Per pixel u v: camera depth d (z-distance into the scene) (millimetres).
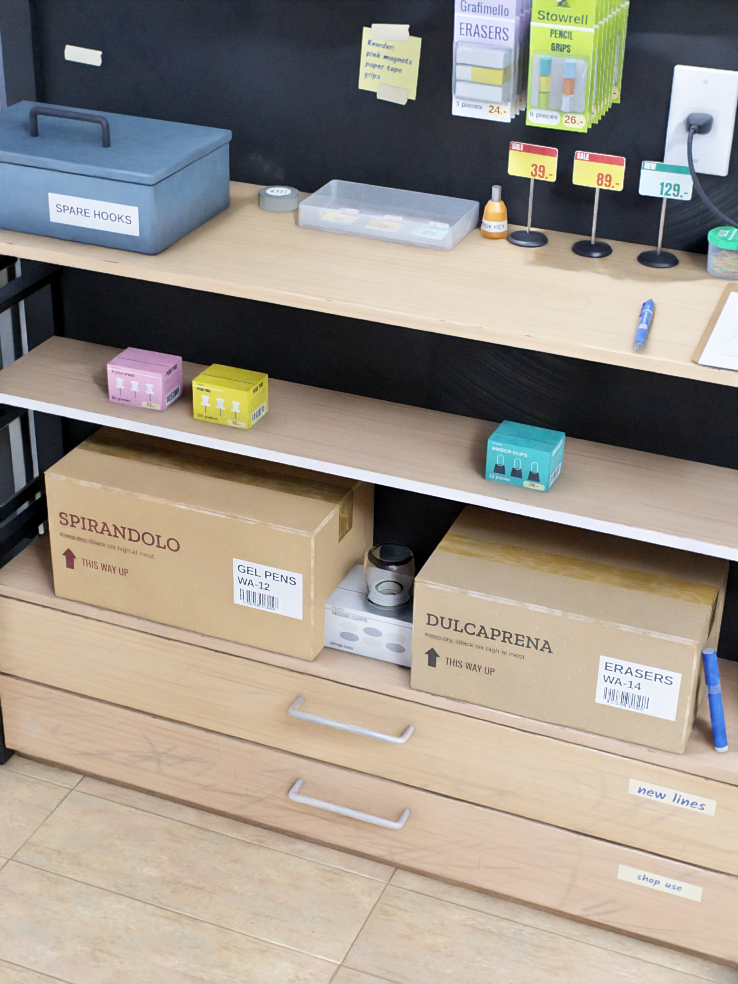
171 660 2238
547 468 1935
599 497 1944
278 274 1842
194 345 2280
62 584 2257
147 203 1853
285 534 2069
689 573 2047
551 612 1968
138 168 1851
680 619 1952
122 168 1850
